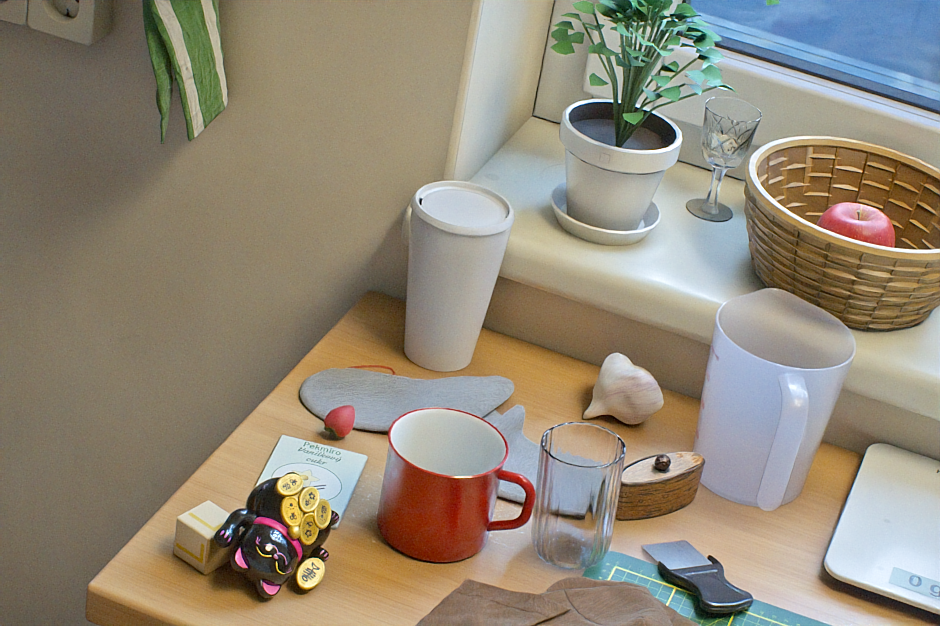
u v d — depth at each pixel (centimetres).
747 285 175.5
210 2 175.3
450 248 168.1
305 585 145.7
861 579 155.5
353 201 183.4
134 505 210.0
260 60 180.4
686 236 181.9
